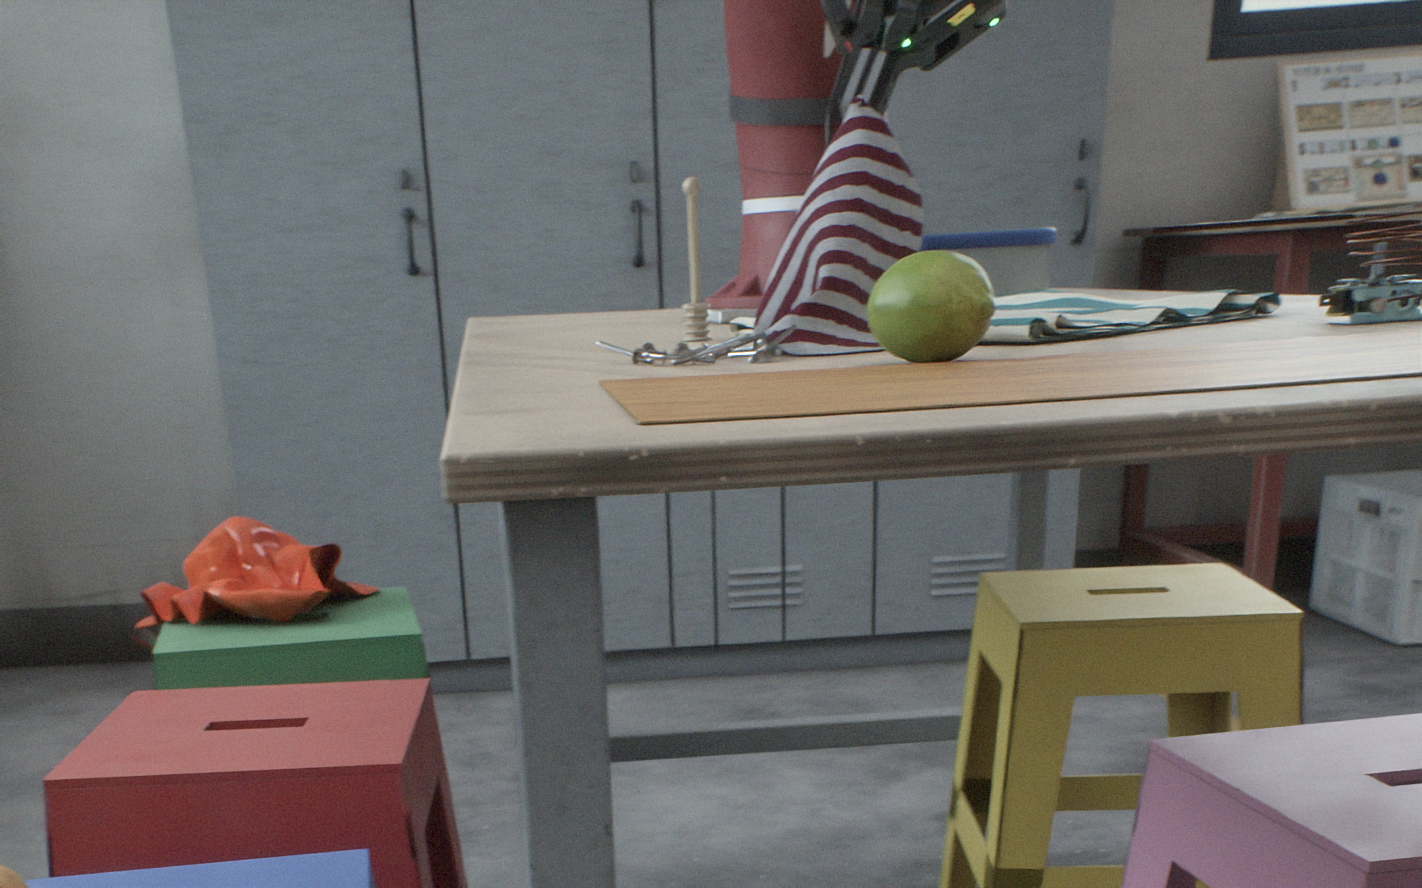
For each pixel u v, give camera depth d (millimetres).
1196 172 3384
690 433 586
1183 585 1682
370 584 3053
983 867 1680
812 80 1410
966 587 3164
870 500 3088
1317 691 2912
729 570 3107
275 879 976
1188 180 3387
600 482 564
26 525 3399
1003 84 2867
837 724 2021
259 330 2885
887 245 1003
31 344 3283
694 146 2851
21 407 3321
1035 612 1594
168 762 1221
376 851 1214
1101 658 1561
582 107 2813
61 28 3107
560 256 2889
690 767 2639
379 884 1221
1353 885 950
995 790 1636
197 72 2744
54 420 3335
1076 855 2191
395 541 3030
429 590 3067
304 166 2804
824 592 3141
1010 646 1600
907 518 3107
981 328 834
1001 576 1773
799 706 2968
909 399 655
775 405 658
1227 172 3390
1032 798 1601
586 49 2785
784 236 1464
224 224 2823
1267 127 3369
